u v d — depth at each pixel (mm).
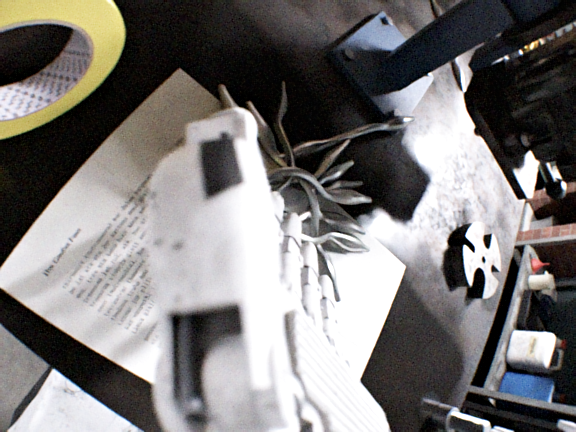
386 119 346
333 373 87
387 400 303
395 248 335
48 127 190
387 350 311
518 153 284
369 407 102
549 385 1432
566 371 1721
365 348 297
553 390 1403
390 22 374
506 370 1716
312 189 252
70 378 177
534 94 235
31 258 176
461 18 257
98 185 203
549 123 255
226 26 270
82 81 177
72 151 197
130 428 514
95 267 196
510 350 1720
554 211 2357
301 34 314
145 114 225
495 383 1636
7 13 97
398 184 352
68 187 193
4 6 94
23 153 180
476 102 273
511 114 275
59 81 171
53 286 181
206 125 68
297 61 305
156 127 228
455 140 431
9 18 100
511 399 1435
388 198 340
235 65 269
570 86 208
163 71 236
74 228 192
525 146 279
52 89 171
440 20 272
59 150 192
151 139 225
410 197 359
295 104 296
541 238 2104
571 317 1941
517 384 1580
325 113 313
